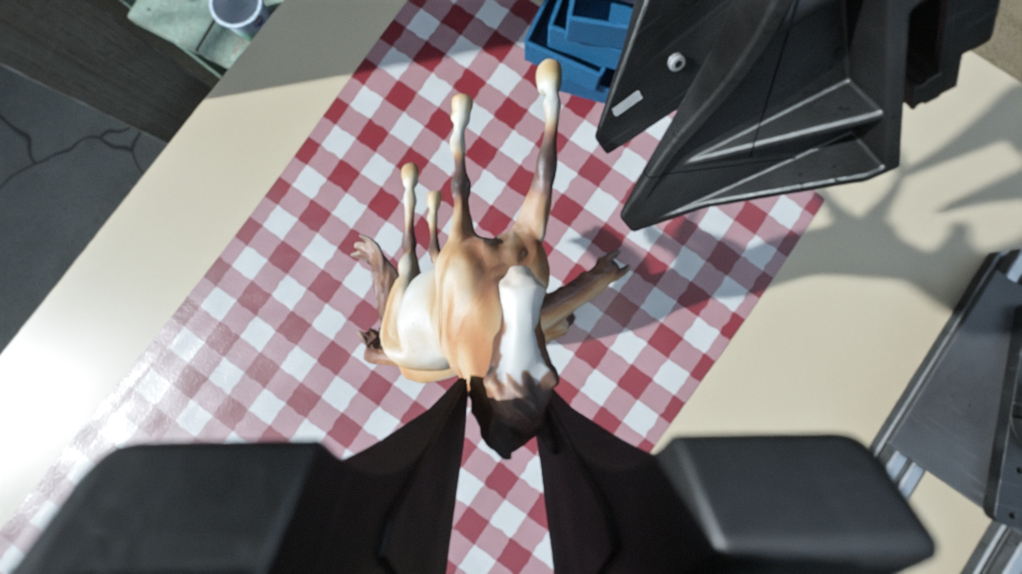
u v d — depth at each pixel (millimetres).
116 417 411
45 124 1243
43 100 1249
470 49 441
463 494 405
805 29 100
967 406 376
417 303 192
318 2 446
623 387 413
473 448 408
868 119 105
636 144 432
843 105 109
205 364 415
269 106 437
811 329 418
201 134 435
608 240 424
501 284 115
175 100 483
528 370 109
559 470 98
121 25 398
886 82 95
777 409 412
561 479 96
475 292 158
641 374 414
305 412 411
